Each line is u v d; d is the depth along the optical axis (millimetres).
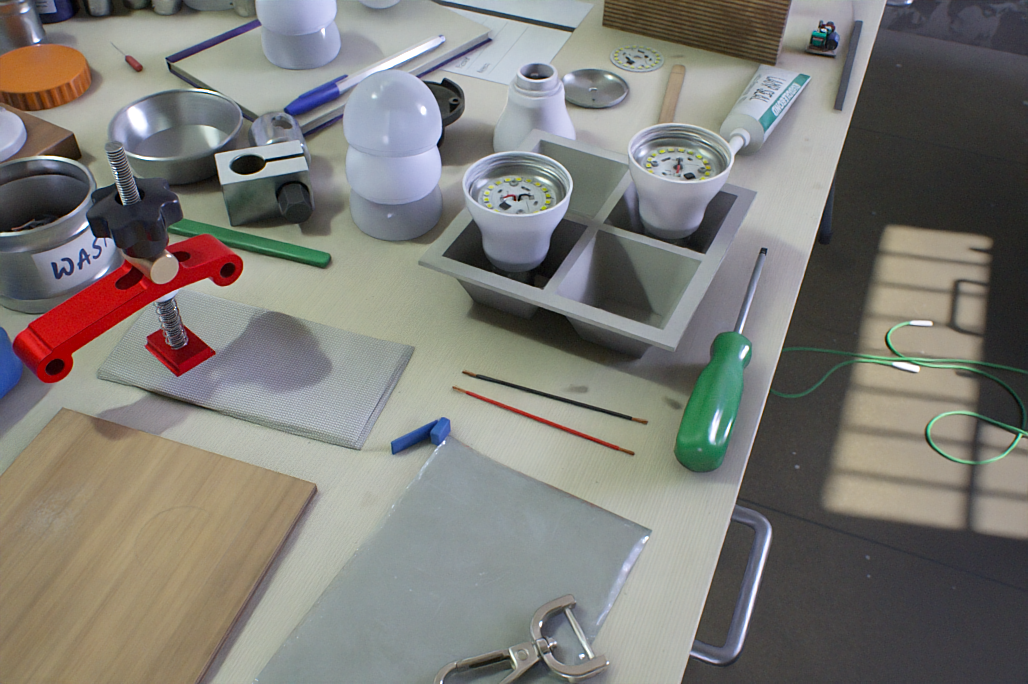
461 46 751
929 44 2361
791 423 1504
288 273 573
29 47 722
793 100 706
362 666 402
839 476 1433
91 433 478
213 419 493
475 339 537
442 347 532
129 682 389
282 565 435
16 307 543
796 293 570
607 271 553
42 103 687
